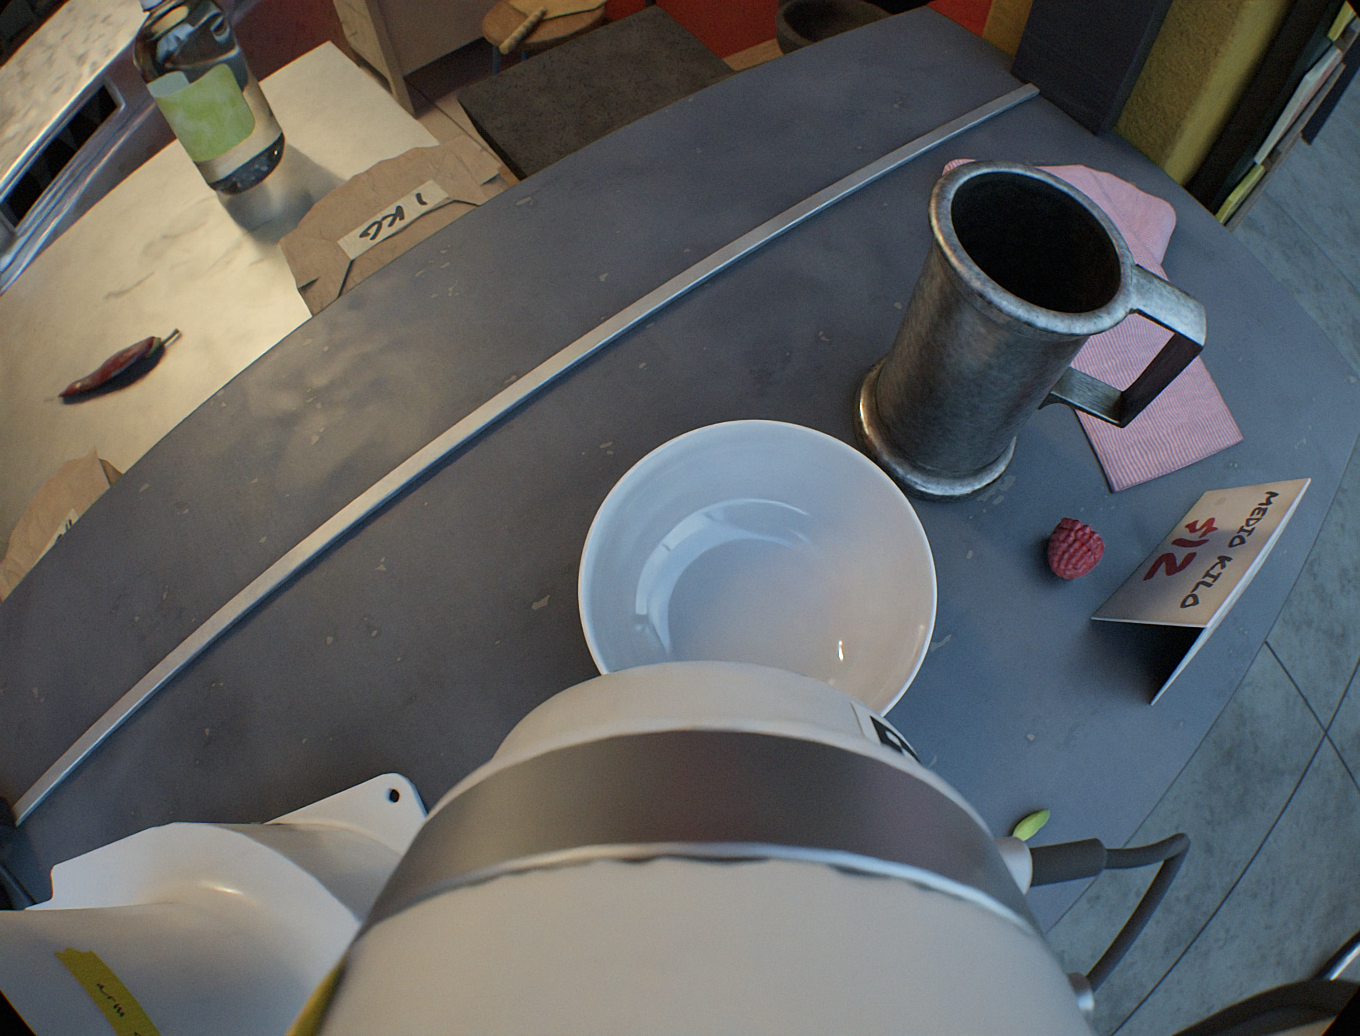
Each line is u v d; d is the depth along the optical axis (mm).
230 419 280
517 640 244
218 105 425
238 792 222
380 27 1494
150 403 439
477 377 283
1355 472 1366
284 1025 110
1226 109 349
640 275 300
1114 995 974
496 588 251
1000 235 205
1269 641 1220
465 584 252
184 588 252
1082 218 179
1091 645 237
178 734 229
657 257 303
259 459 272
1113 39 284
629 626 231
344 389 283
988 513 258
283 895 143
